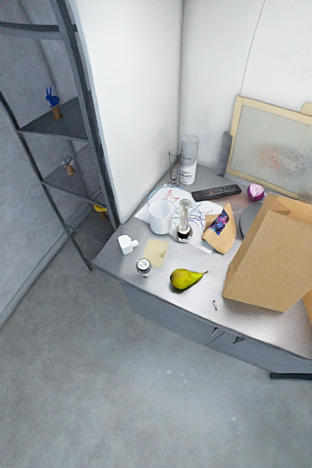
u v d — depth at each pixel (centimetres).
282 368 86.8
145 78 48.9
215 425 98.1
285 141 63.3
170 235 70.9
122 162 58.1
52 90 105.9
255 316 53.8
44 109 107.7
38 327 135.1
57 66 94.8
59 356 123.5
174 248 67.9
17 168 109.5
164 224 66.5
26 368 116.6
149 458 90.6
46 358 121.9
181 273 56.2
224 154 79.5
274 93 54.8
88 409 103.9
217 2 46.0
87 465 90.0
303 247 34.6
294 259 37.7
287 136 61.5
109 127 46.5
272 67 49.9
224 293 56.5
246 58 51.2
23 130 64.8
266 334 50.5
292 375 89.5
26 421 100.1
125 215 72.2
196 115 75.3
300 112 53.8
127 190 67.0
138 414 103.0
